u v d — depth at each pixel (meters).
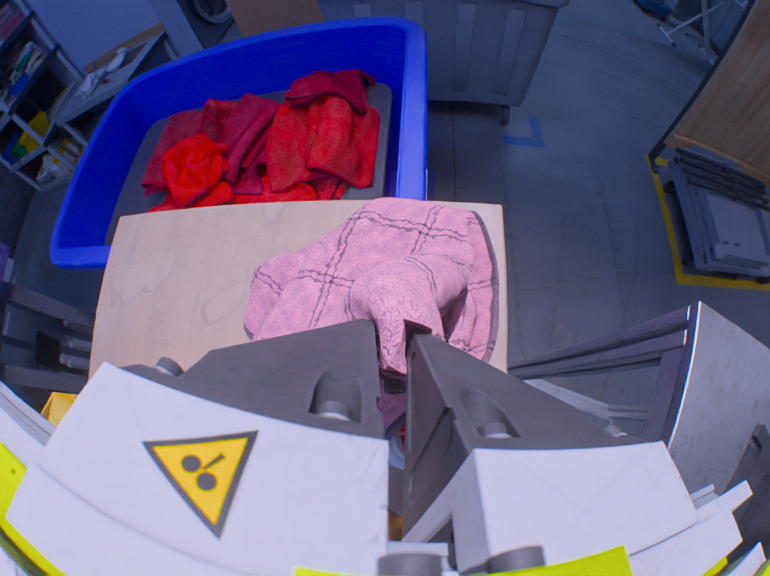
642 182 1.280
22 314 1.398
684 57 1.603
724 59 0.562
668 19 1.817
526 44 0.917
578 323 1.138
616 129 1.374
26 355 1.301
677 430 0.188
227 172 0.654
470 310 0.240
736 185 0.879
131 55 1.229
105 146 0.695
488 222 0.287
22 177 1.414
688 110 0.909
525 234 1.249
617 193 1.272
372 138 0.710
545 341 1.133
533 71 1.054
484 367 0.081
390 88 0.832
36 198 1.730
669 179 1.276
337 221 0.298
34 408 0.879
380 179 0.686
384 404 0.188
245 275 0.291
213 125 0.695
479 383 0.070
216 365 0.051
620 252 1.197
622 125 1.380
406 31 0.615
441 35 0.941
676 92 1.462
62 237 0.585
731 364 0.193
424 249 0.238
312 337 0.077
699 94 0.800
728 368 0.193
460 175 1.340
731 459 0.166
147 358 0.277
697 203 0.984
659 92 1.458
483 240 0.266
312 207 0.305
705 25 1.315
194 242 0.307
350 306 0.117
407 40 0.604
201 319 0.283
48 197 1.684
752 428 0.169
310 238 0.296
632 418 0.751
